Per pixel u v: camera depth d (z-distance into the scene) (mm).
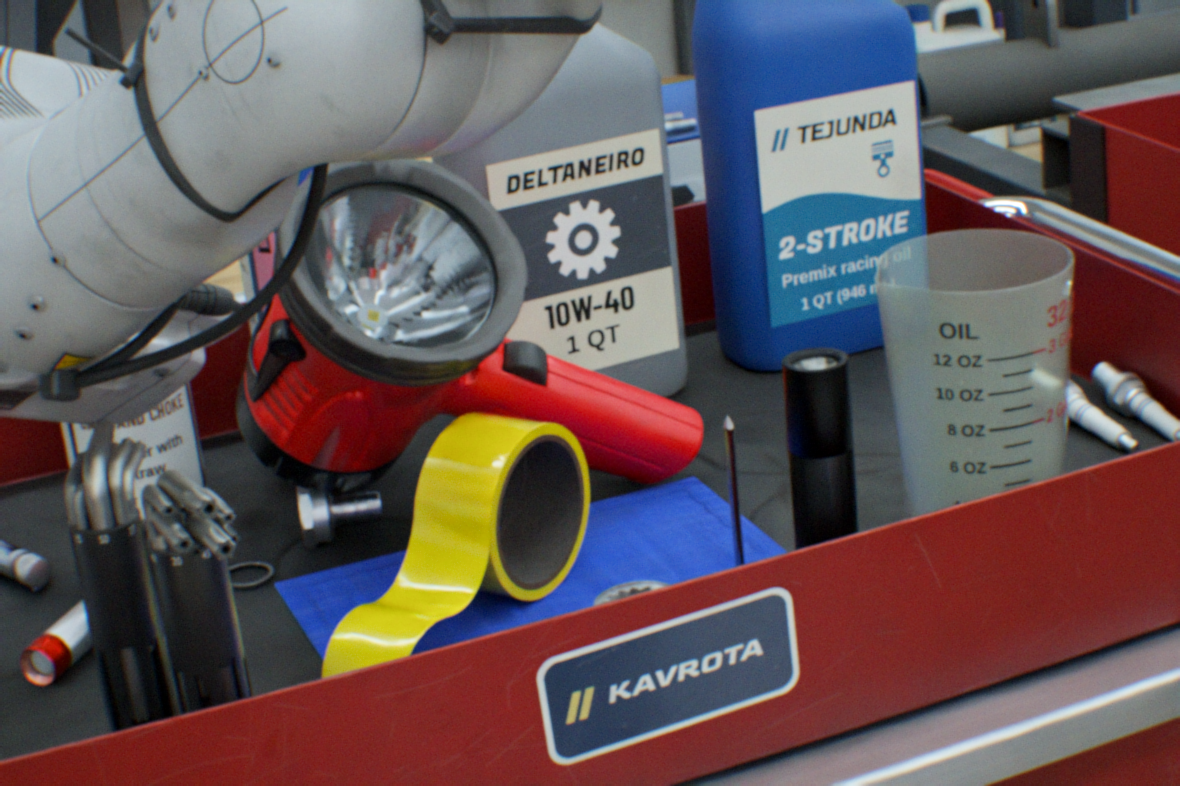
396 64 576
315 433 957
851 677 823
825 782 804
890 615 821
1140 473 847
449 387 961
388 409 941
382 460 984
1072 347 1111
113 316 677
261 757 739
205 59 584
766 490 1011
